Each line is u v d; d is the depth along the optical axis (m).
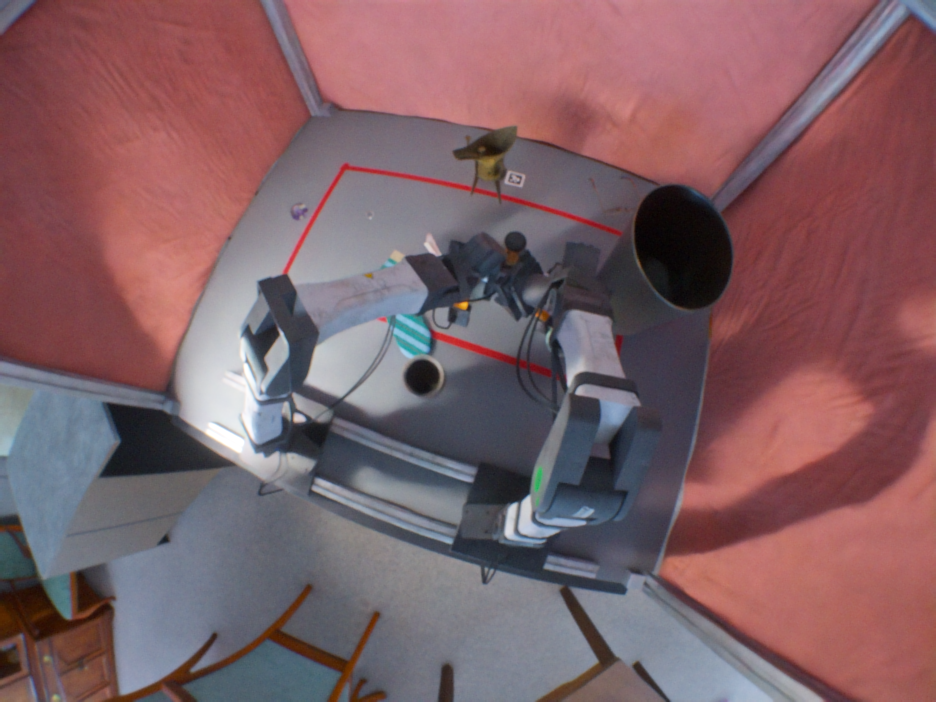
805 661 0.200
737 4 0.289
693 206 0.528
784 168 0.501
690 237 0.578
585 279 0.473
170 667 1.163
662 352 0.742
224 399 0.719
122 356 0.558
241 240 0.809
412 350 0.737
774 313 0.523
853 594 0.189
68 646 0.741
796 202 0.470
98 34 0.197
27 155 0.197
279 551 1.393
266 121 0.740
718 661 1.216
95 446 0.649
